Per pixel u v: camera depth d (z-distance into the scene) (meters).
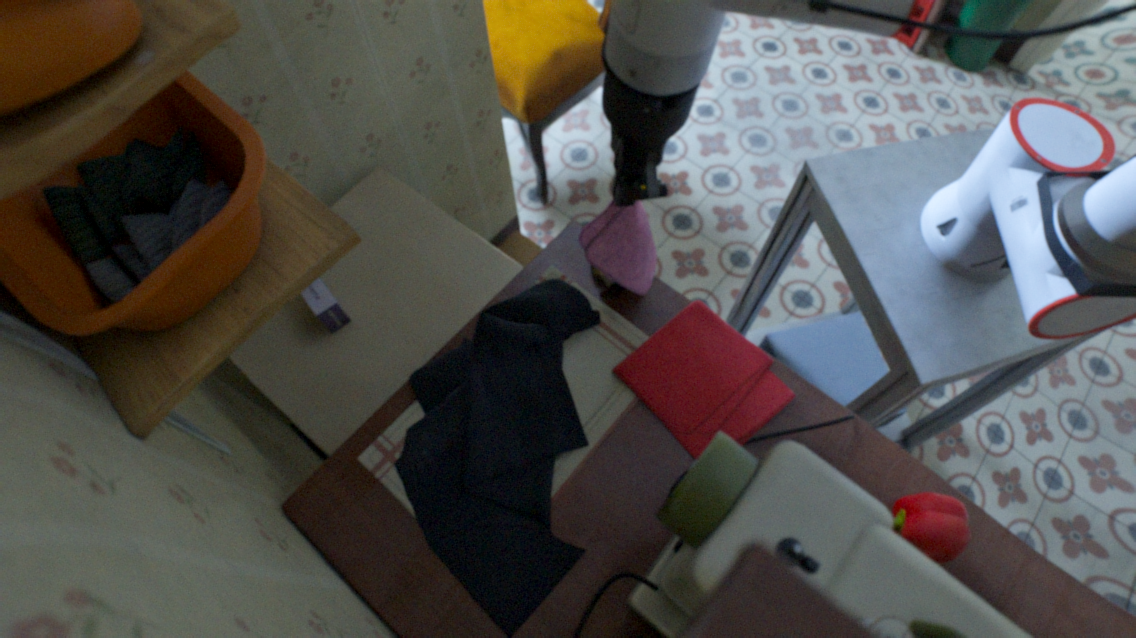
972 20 1.853
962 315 0.736
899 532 0.609
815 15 0.360
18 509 0.254
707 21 0.375
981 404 1.016
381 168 1.041
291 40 0.791
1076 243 0.514
